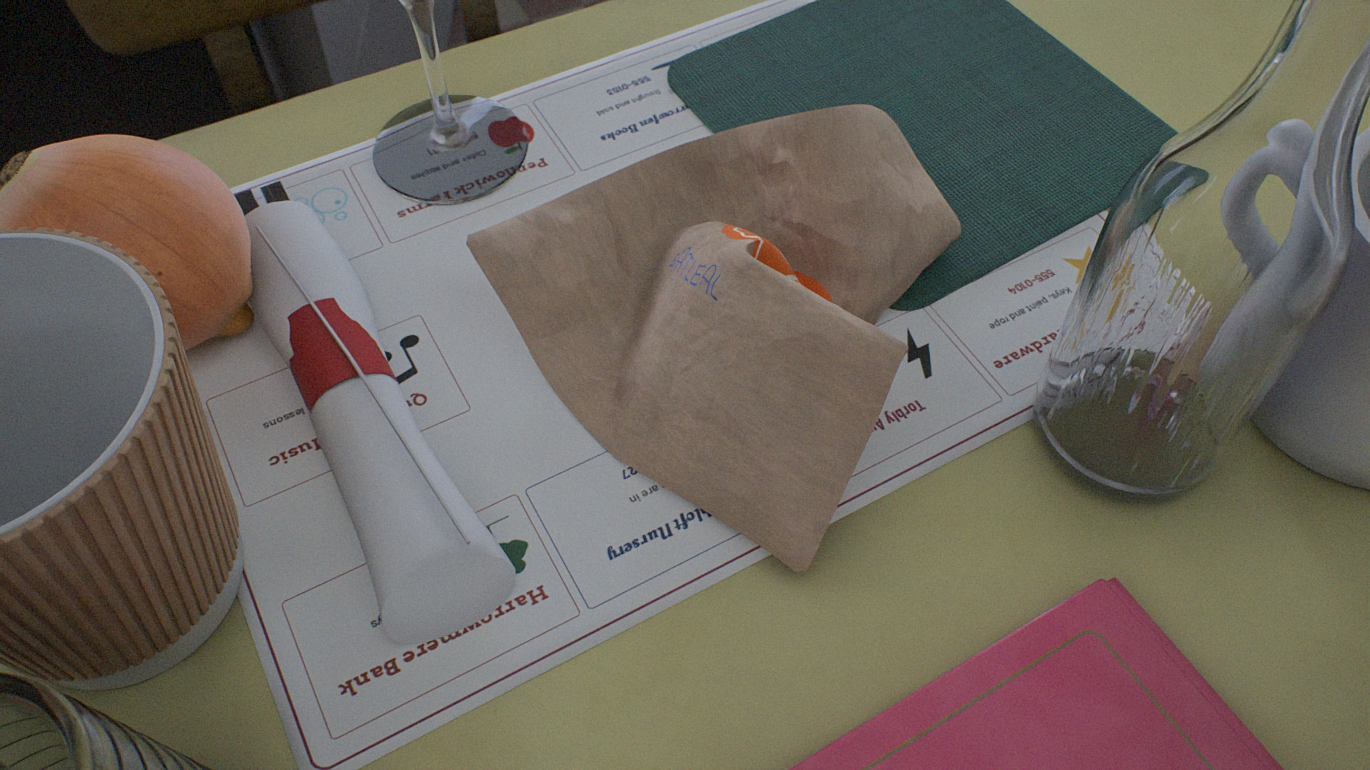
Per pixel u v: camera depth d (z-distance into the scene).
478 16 1.033
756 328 0.368
